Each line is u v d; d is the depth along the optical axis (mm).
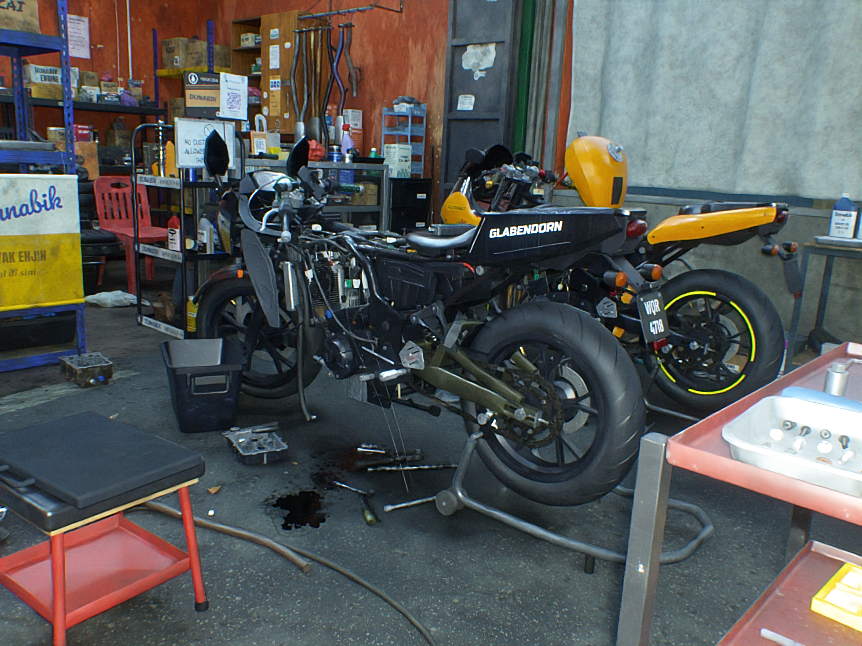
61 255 3440
